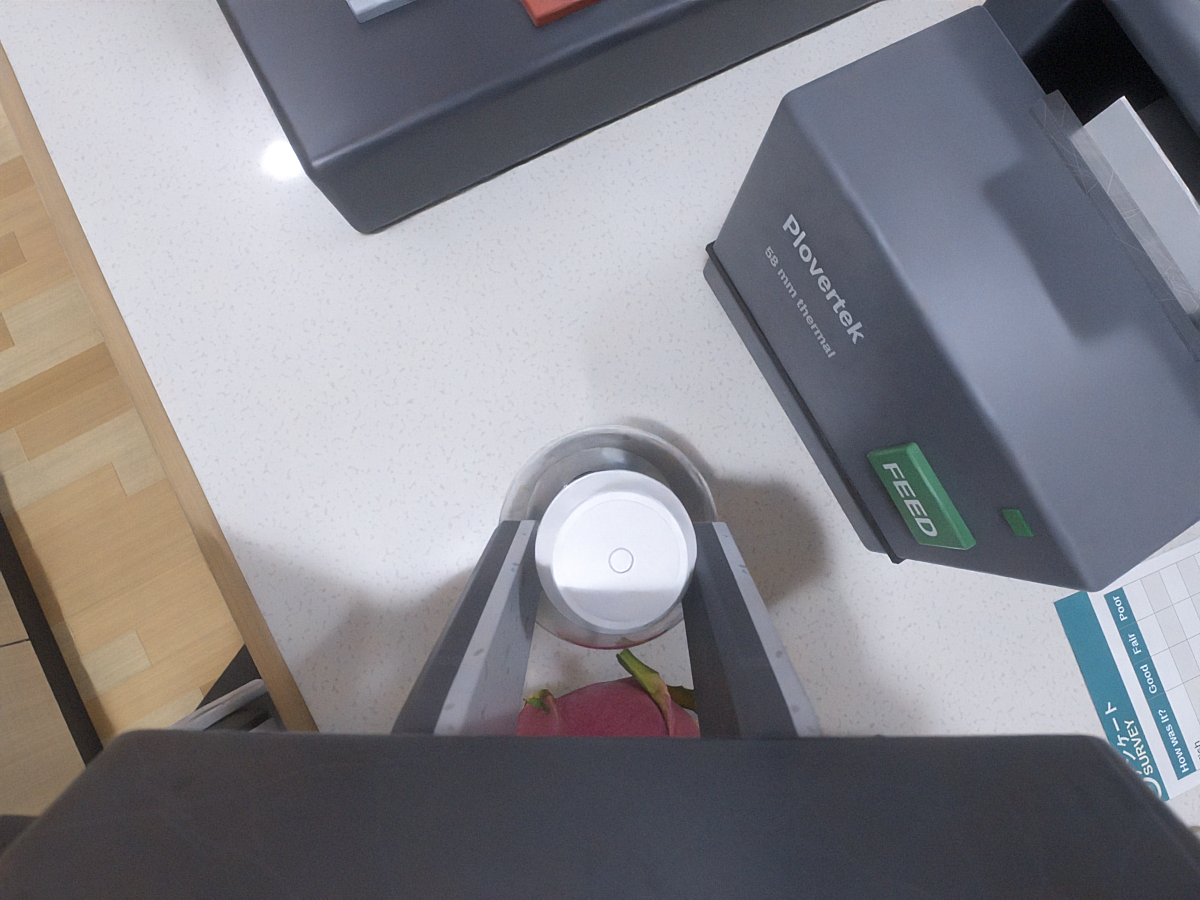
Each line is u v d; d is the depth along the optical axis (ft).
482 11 0.592
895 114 0.402
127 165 0.693
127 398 3.653
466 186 0.708
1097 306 0.392
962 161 0.401
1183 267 0.384
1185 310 0.382
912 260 0.387
